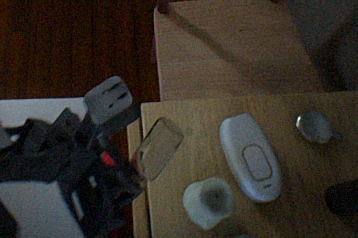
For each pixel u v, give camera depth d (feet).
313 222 1.903
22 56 5.059
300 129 2.085
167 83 3.262
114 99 1.346
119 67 4.921
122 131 4.522
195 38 3.460
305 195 1.962
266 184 1.880
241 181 1.915
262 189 1.870
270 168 1.914
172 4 3.647
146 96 4.718
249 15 3.552
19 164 1.215
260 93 3.185
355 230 1.881
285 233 1.885
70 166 1.377
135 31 5.168
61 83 4.850
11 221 2.042
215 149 2.087
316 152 2.059
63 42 5.134
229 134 2.003
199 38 3.458
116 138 4.486
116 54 5.012
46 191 2.131
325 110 2.166
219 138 2.114
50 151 1.265
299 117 2.121
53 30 5.231
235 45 3.408
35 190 2.136
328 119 2.141
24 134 1.402
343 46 3.437
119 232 4.020
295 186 1.984
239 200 1.962
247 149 1.961
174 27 3.524
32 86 4.848
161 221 1.931
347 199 1.749
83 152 1.371
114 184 1.428
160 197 1.984
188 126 2.153
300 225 1.899
